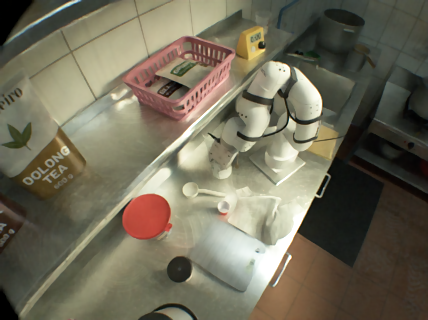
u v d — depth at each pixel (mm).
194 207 954
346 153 2211
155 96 513
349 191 1969
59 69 446
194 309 746
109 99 586
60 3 191
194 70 592
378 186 2002
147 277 798
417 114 1610
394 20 1552
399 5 1452
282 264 1631
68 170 447
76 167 462
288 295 1515
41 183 406
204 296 770
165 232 829
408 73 1743
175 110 539
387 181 2040
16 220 389
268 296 1511
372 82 2010
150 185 941
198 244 847
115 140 530
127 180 471
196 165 1073
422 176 1858
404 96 1785
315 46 1721
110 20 487
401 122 1604
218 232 874
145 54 626
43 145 376
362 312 1444
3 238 369
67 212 426
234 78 670
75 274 776
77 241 403
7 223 371
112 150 513
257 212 917
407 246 1699
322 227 1787
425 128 1568
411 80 1765
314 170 1071
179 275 705
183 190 963
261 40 721
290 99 673
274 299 1500
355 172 2085
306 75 1645
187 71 586
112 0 226
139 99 589
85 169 483
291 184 1026
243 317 735
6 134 310
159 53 610
